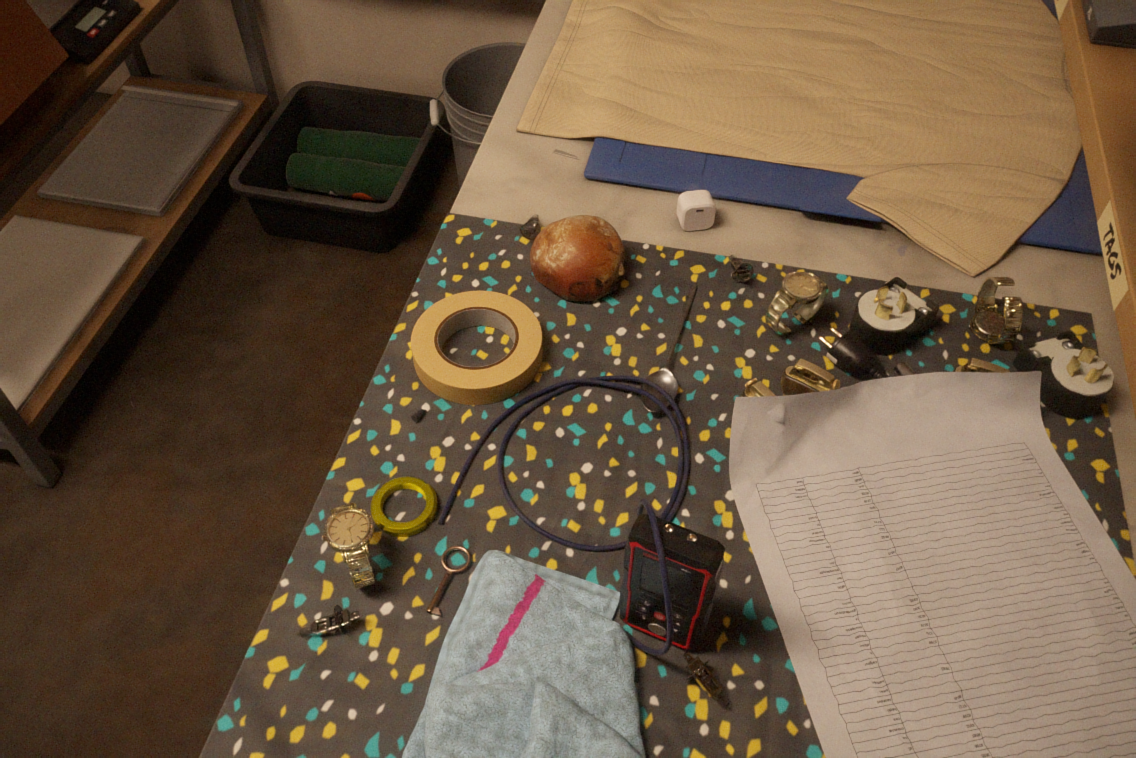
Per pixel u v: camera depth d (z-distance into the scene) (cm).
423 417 92.1
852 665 76.6
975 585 81.1
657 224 110.0
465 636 76.2
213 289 228.1
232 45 255.3
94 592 178.0
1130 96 58.2
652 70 127.0
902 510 85.8
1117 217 51.2
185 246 237.4
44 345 193.8
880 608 79.7
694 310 101.3
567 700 70.3
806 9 137.1
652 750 72.3
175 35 256.9
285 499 191.1
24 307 200.4
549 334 99.0
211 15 249.5
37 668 168.7
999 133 118.9
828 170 114.6
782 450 88.5
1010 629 78.6
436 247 107.1
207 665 169.3
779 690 75.3
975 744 72.7
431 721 69.1
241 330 219.8
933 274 105.1
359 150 248.5
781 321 100.4
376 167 242.6
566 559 82.5
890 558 82.7
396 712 74.0
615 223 110.1
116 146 234.3
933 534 84.2
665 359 96.9
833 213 108.4
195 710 164.2
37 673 168.1
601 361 96.7
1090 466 89.0
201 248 237.0
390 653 77.0
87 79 179.7
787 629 78.5
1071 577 81.6
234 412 204.8
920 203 110.2
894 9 137.3
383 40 243.7
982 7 137.7
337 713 73.9
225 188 251.6
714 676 76.0
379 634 78.0
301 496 191.6
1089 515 85.6
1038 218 109.4
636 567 70.5
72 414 204.2
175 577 180.1
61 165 229.5
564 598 78.7
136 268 209.7
